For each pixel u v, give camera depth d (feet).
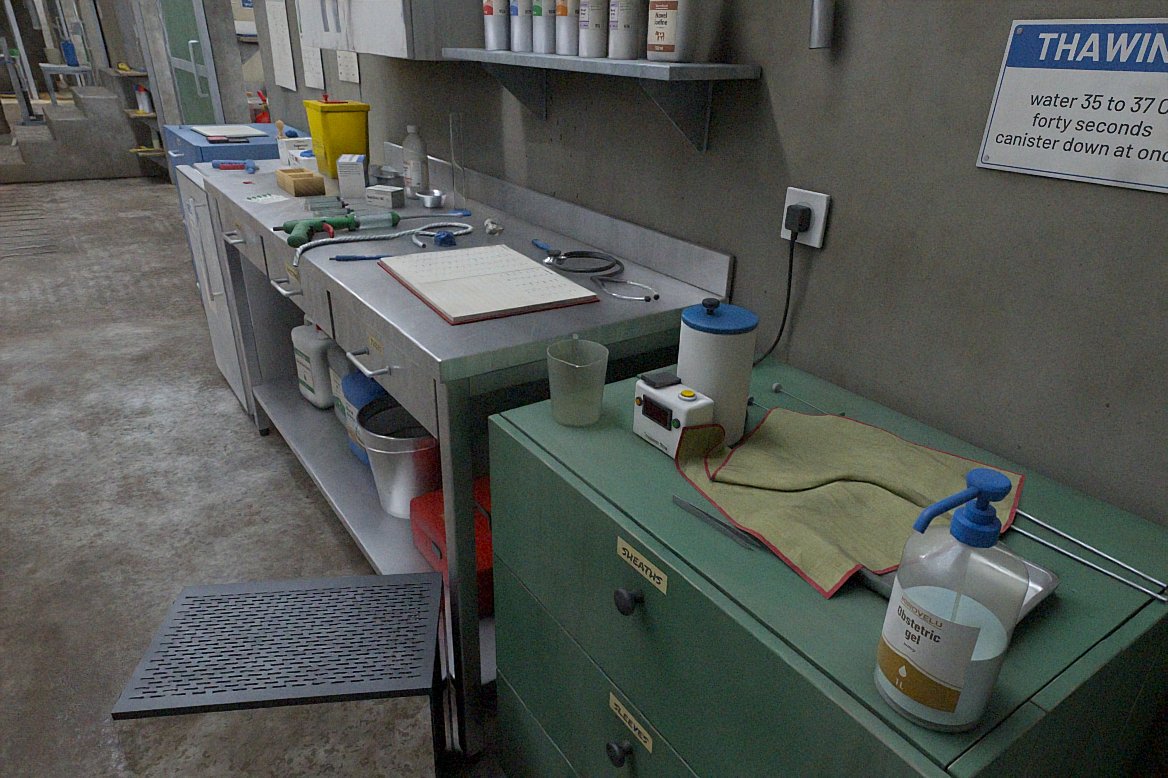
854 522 2.955
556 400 3.943
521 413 3.777
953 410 3.670
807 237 4.088
